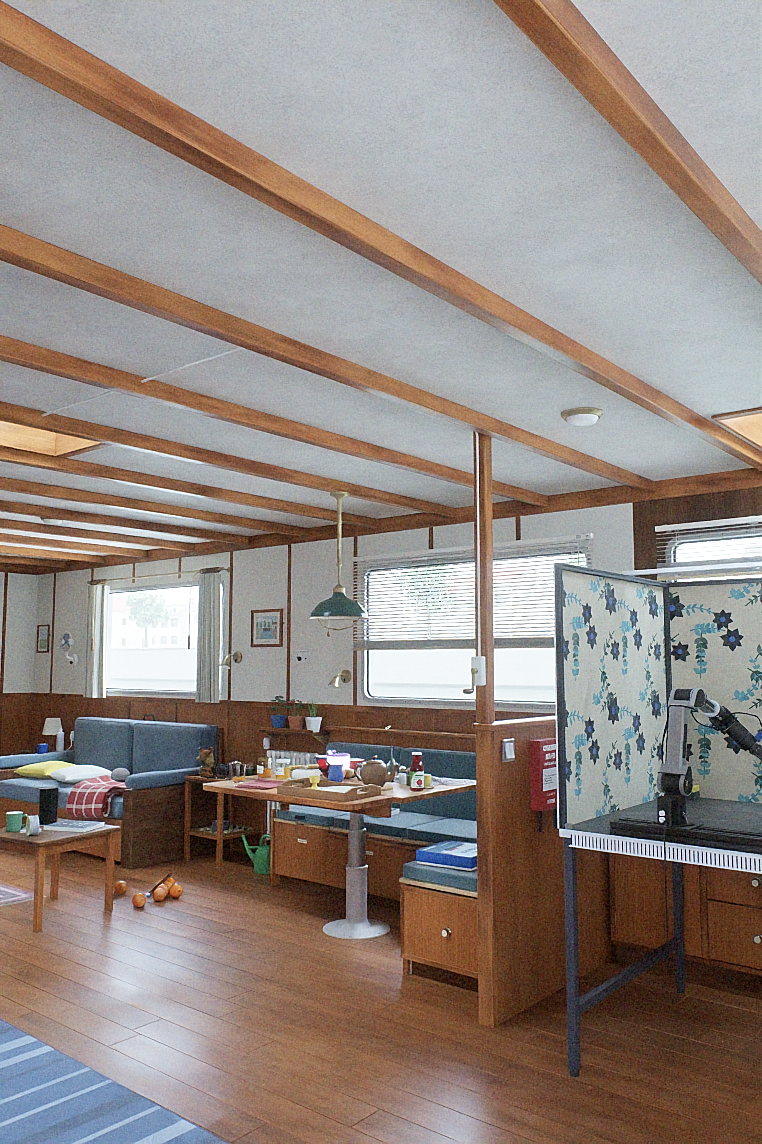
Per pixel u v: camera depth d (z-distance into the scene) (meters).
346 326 2.457
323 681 5.930
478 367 2.797
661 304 2.307
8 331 2.494
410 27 1.303
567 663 3.058
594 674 3.215
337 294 2.245
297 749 6.037
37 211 1.833
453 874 3.680
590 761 3.148
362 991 3.599
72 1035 3.172
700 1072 2.885
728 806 3.395
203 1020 3.306
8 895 5.074
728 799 3.556
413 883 3.793
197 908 4.819
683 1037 3.157
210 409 3.092
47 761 7.113
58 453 3.919
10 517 5.663
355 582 5.808
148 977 3.759
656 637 3.686
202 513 5.391
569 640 3.080
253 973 3.808
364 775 4.137
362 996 3.544
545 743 3.567
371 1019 3.315
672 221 1.874
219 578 6.623
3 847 4.599
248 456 3.998
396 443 3.762
